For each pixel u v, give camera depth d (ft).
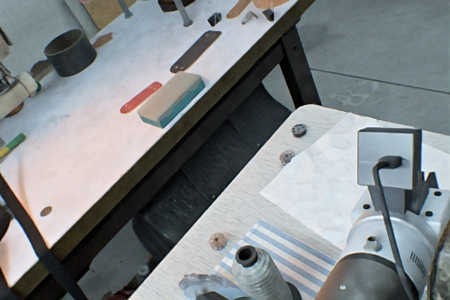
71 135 3.897
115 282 6.180
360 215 1.422
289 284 2.303
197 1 4.741
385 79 6.988
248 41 3.930
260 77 4.272
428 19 7.568
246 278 2.037
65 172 3.585
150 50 4.399
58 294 3.421
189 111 3.599
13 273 3.050
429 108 6.328
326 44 8.049
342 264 1.240
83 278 6.414
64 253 3.175
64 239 3.152
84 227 3.230
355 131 2.856
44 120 4.208
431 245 1.306
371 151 1.313
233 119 4.408
